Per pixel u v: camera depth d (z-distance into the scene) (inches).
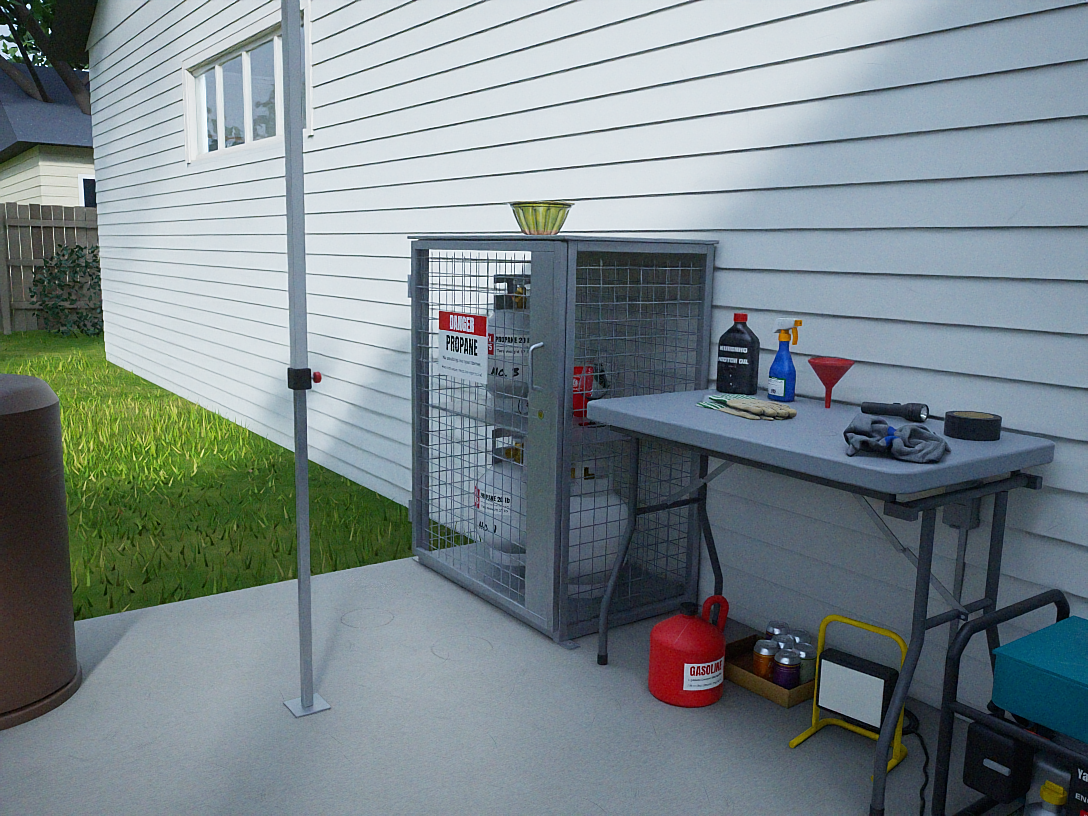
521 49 142.61
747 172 108.34
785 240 104.85
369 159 186.65
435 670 100.34
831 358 97.40
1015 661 67.59
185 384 310.11
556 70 135.44
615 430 96.59
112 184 373.23
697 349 114.91
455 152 160.55
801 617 107.24
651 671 95.37
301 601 89.46
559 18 134.26
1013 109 83.03
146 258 338.36
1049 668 66.00
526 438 126.26
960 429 80.85
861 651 100.82
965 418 80.46
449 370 120.98
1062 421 81.83
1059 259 80.94
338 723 88.74
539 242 102.60
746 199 108.96
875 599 99.01
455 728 88.26
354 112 190.53
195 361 298.34
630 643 108.32
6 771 79.57
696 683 92.57
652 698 95.02
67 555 93.05
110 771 79.89
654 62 119.35
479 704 93.02
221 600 118.87
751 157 107.87
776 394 100.08
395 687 96.26
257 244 243.33
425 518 130.67
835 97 98.15
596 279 130.48
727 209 111.34
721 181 111.60
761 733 88.50
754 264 108.47
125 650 103.70
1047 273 81.75
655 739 87.00
